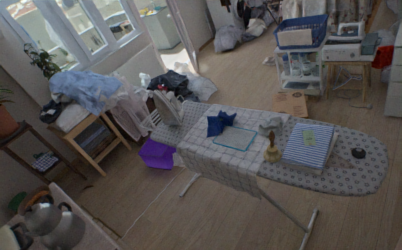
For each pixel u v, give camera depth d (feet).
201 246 5.712
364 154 2.872
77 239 3.314
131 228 6.840
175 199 7.079
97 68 10.601
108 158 9.972
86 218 3.642
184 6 13.910
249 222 5.743
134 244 6.404
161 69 12.886
